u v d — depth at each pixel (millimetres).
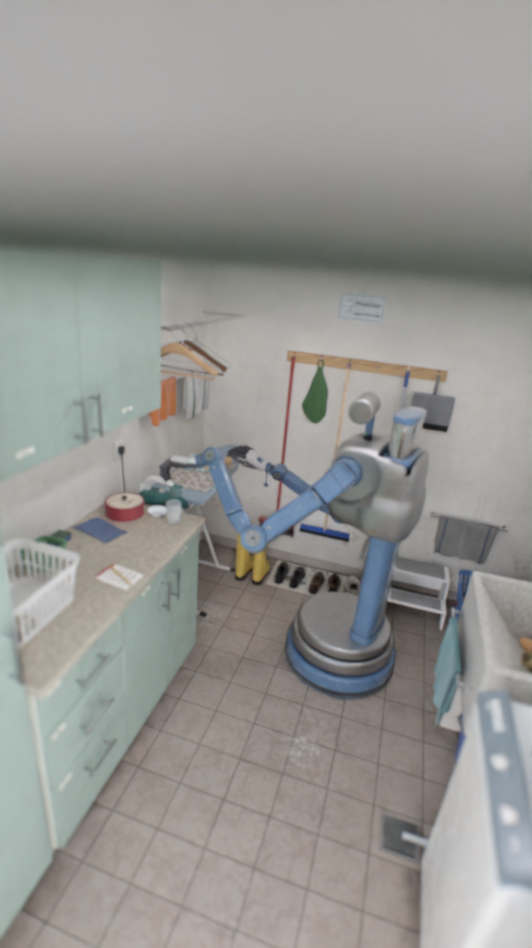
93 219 151
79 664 1575
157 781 2047
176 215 143
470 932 1133
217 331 3275
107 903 1634
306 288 139
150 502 2552
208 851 1812
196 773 2095
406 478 2114
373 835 1911
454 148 88
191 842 1837
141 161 106
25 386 1409
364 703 2518
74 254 157
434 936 1419
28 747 1424
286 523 2097
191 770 2106
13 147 114
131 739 2086
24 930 1541
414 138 90
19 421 1412
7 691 1290
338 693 2508
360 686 2496
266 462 2873
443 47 84
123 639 1846
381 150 92
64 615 1665
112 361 1802
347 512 2296
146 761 2127
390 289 133
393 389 3057
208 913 1632
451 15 82
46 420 1521
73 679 1556
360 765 2189
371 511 2196
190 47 96
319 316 3039
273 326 3148
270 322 3145
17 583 1795
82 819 1881
